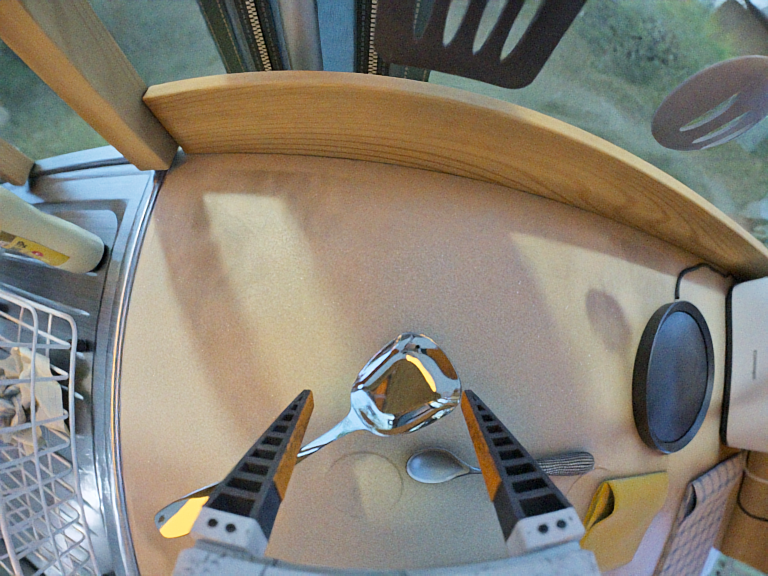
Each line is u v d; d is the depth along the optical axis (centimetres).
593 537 19.7
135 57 174.8
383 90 16.4
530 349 23.3
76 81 9.2
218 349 21.4
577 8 6.0
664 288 25.9
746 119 5.9
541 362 23.2
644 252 26.3
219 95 16.5
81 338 20.4
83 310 20.9
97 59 9.5
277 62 21.2
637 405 22.3
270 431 12.9
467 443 21.7
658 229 24.9
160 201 23.0
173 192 23.3
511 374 22.8
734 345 23.9
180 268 22.2
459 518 20.4
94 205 22.4
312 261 23.2
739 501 20.1
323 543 19.2
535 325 23.7
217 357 21.3
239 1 14.1
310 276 23.0
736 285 25.6
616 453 22.2
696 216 19.7
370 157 24.2
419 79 23.1
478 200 25.2
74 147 160.8
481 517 20.5
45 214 14.1
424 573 6.5
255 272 22.7
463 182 25.4
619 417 22.9
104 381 19.5
